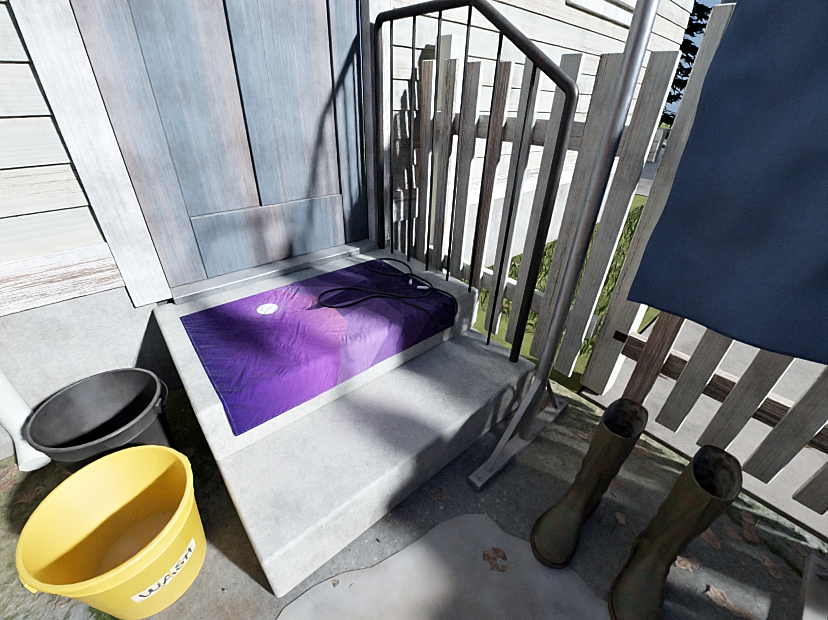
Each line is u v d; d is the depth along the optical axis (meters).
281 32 1.138
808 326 0.640
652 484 1.058
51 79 0.810
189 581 0.793
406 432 0.986
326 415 1.030
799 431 0.887
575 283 0.851
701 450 0.741
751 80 0.618
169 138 1.063
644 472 1.093
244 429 0.884
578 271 0.834
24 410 0.980
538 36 1.855
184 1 0.954
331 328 1.098
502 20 0.895
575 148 1.113
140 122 0.992
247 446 0.930
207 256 1.265
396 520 0.952
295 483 0.845
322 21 1.203
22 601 0.755
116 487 0.821
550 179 0.938
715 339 0.971
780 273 0.647
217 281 1.288
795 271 0.626
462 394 1.119
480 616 0.771
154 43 0.951
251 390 0.863
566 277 0.853
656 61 0.872
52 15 0.768
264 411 0.902
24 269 0.920
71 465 0.851
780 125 0.606
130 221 1.029
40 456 0.978
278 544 0.727
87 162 0.914
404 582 0.824
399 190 1.670
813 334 0.638
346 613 0.769
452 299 1.276
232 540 0.892
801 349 0.659
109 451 0.862
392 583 0.822
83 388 1.004
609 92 0.973
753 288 0.691
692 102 0.890
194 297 1.218
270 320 1.126
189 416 1.234
